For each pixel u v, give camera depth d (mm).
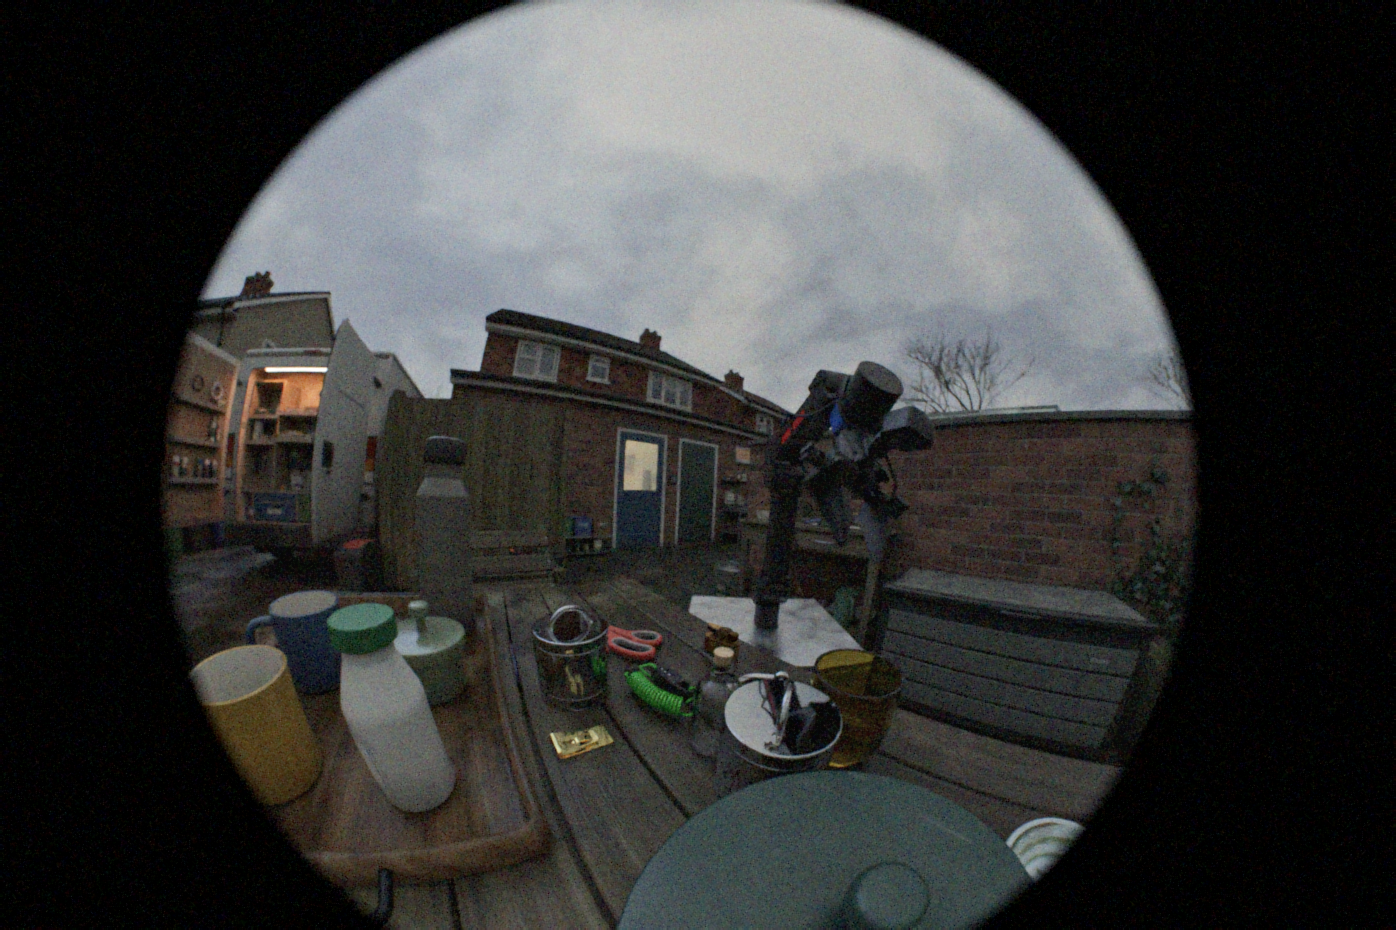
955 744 137
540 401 3965
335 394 1070
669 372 9050
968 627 748
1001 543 987
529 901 50
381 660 91
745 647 385
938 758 130
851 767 153
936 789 103
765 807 85
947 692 756
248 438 877
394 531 1715
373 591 1442
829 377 347
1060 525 707
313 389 1471
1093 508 547
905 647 956
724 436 6224
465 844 59
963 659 736
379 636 92
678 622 471
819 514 1928
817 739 122
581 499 4437
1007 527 963
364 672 81
